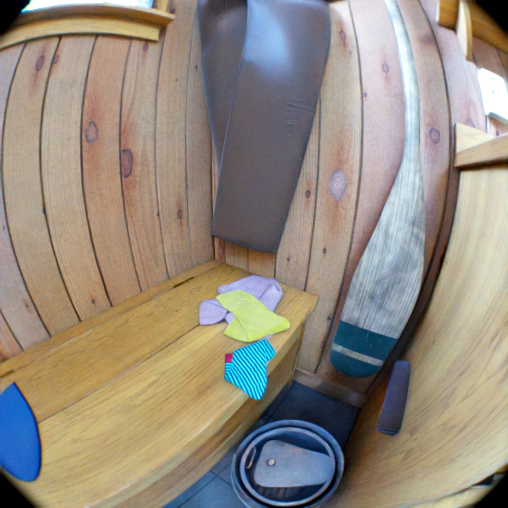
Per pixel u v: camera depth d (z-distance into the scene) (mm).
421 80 249
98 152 378
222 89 443
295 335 583
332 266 553
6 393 121
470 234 220
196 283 637
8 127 147
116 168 434
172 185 595
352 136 411
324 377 691
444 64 184
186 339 419
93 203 408
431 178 331
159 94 448
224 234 575
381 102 336
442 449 81
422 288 412
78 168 348
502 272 113
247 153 471
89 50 219
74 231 381
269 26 298
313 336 664
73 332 372
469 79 157
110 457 149
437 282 357
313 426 405
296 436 421
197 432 231
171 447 199
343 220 496
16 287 256
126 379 299
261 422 601
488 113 159
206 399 290
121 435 193
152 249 594
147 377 314
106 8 143
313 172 502
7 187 200
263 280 624
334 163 462
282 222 531
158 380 312
